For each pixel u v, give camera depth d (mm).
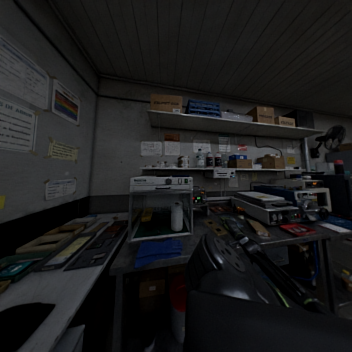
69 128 764
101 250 513
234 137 1355
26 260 456
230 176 1009
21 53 503
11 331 248
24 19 513
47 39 614
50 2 613
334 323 64
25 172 525
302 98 1418
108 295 783
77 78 826
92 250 513
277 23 707
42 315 276
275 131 1272
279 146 1493
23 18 510
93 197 979
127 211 1025
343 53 883
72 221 767
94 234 620
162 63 969
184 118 974
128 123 1106
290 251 1110
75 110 811
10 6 467
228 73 1064
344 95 1361
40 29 569
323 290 665
